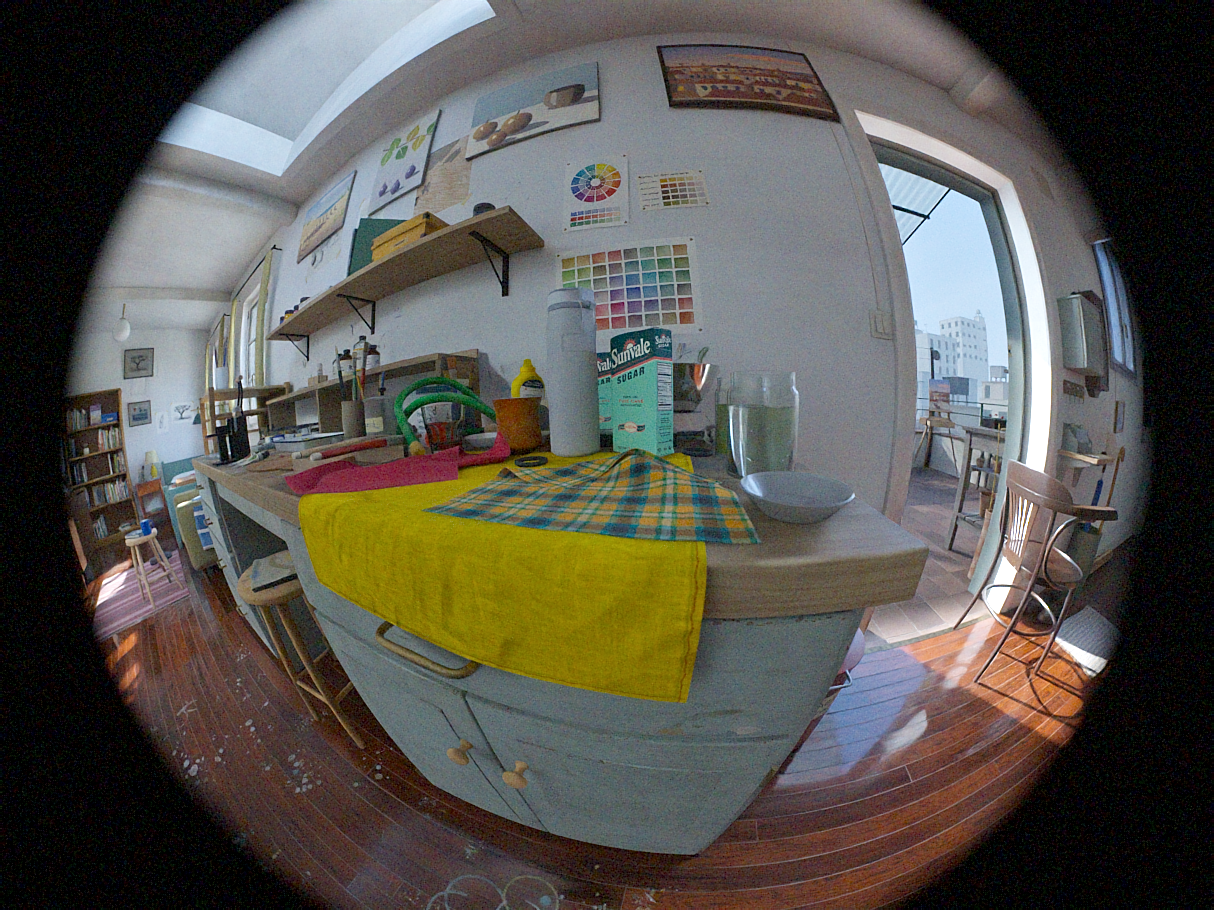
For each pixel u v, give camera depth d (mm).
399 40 455
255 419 1635
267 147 542
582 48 622
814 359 733
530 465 387
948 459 2765
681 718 180
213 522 558
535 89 694
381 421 646
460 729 262
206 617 619
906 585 127
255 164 536
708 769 192
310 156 752
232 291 1551
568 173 771
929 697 482
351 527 211
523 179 807
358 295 906
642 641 156
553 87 681
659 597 151
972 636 597
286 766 278
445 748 292
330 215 1005
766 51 458
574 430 434
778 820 335
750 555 155
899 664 684
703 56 531
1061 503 256
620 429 453
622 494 267
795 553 150
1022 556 405
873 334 665
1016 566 425
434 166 859
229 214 711
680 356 817
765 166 641
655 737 200
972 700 354
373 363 872
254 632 733
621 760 210
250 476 341
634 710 187
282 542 753
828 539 158
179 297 911
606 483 302
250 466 411
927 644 702
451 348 968
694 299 777
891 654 747
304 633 756
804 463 788
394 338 1022
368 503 236
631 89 654
